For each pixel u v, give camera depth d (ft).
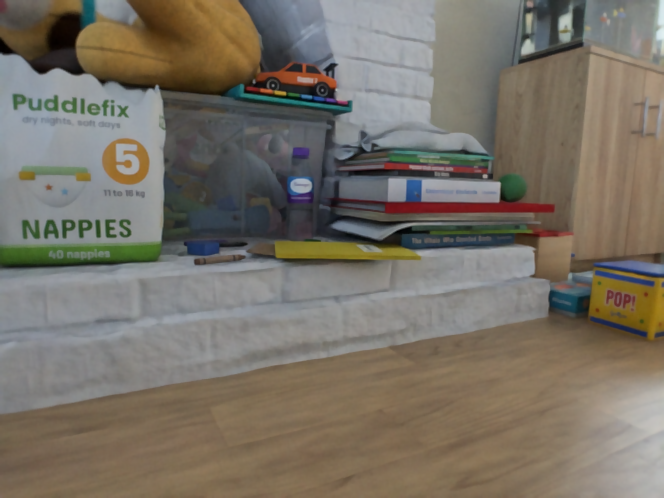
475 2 5.366
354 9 3.552
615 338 2.877
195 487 1.370
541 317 3.321
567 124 4.681
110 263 2.275
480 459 1.549
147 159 2.147
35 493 1.318
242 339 2.207
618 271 3.001
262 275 2.330
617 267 3.006
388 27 3.720
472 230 3.071
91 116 2.068
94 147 2.061
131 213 2.160
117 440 1.609
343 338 2.504
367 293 2.644
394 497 1.348
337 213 3.407
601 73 4.546
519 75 5.188
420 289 2.864
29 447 1.547
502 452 1.593
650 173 5.251
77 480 1.384
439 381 2.178
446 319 2.863
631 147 4.986
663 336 2.873
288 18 3.877
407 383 2.148
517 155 5.270
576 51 4.549
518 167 5.266
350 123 3.684
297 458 1.533
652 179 5.290
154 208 2.208
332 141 3.659
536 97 5.000
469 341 2.765
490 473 1.472
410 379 2.194
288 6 3.804
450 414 1.859
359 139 3.320
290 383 2.119
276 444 1.614
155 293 2.081
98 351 1.897
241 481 1.405
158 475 1.422
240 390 2.033
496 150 5.549
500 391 2.082
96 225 2.117
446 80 5.323
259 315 2.240
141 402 1.895
